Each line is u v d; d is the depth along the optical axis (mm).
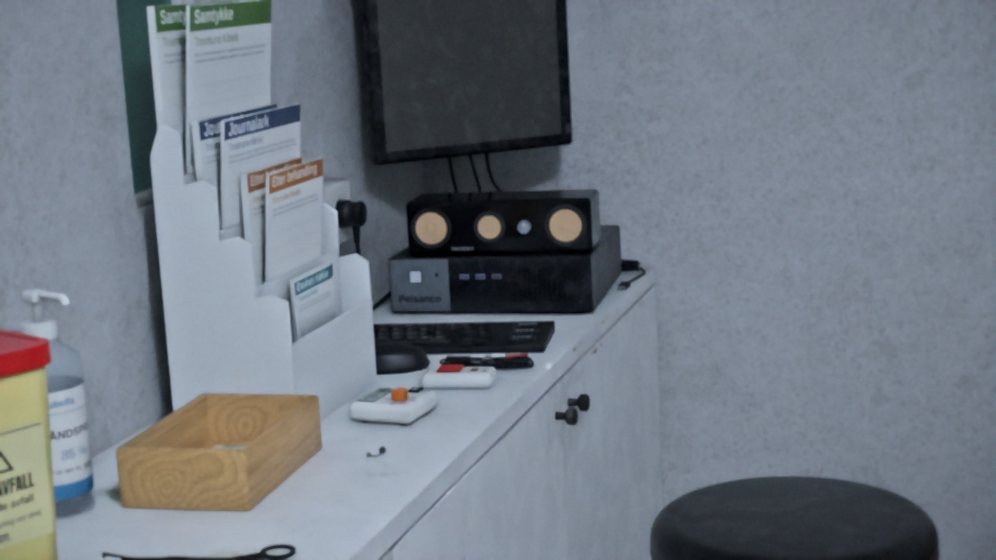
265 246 1781
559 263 2247
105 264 1724
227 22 1778
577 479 2104
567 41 2441
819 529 2020
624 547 2375
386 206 2519
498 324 2152
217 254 1712
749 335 2576
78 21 1670
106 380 1727
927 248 2470
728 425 2615
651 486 2560
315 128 2254
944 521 2545
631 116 2562
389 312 2338
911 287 2489
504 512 1790
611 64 2555
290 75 2173
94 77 1701
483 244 2278
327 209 1918
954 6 2391
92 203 1698
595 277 2269
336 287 1919
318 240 1873
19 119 1570
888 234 2483
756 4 2473
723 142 2528
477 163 2651
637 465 2458
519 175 2634
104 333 1723
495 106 2401
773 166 2513
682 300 2597
